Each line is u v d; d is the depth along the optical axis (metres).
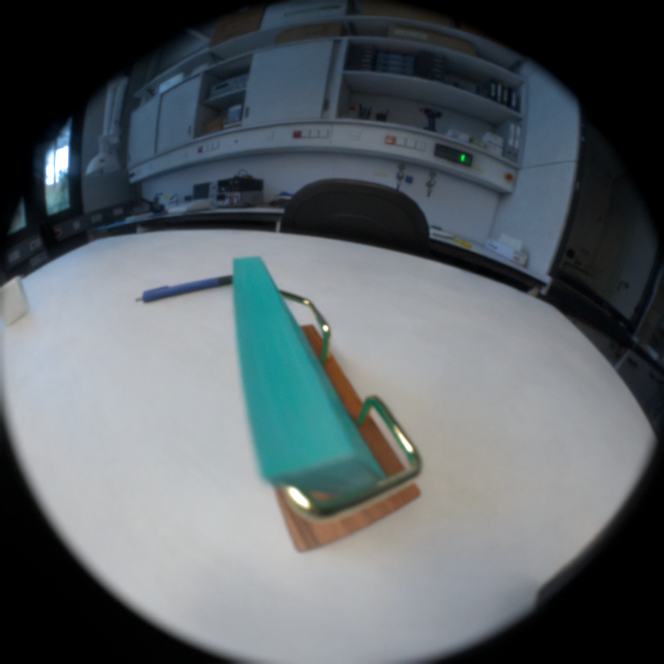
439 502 0.069
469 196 1.102
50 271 0.264
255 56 0.590
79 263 0.296
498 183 0.866
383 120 0.871
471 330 0.198
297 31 0.442
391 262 0.364
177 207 0.919
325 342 0.100
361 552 0.053
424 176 1.121
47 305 0.136
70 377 0.078
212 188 1.275
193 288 0.191
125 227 1.032
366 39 0.462
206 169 1.358
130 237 0.513
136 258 0.294
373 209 0.482
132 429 0.073
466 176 0.981
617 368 0.639
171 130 0.988
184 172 1.387
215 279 0.202
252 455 0.081
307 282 0.239
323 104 0.842
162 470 0.063
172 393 0.097
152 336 0.131
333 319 0.180
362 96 0.919
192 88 0.743
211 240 0.397
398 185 1.141
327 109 0.869
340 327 0.171
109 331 0.125
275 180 1.354
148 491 0.054
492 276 0.868
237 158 1.279
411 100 0.860
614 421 0.090
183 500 0.057
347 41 0.497
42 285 0.188
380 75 0.641
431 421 0.106
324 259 0.323
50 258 0.471
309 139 1.006
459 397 0.122
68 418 0.058
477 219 1.170
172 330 0.141
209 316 0.162
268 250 0.341
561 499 0.054
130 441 0.068
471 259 0.738
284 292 0.109
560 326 0.279
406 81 0.648
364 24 0.385
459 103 0.705
